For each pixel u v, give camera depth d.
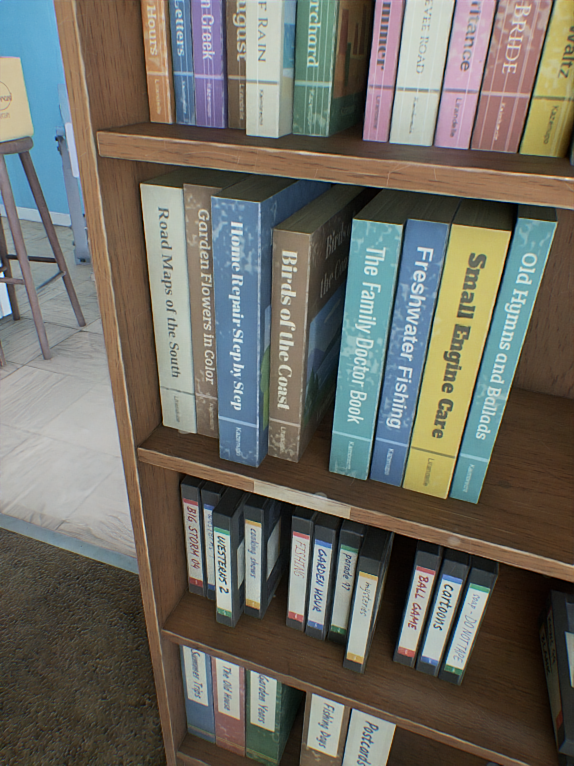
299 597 0.661
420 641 0.673
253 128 0.403
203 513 0.649
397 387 0.459
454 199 0.446
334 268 0.508
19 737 0.928
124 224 0.451
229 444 0.520
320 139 0.401
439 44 0.362
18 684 1.002
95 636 1.087
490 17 0.348
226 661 0.672
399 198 0.461
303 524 0.600
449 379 0.439
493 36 0.353
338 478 0.514
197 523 0.662
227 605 0.673
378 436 0.489
